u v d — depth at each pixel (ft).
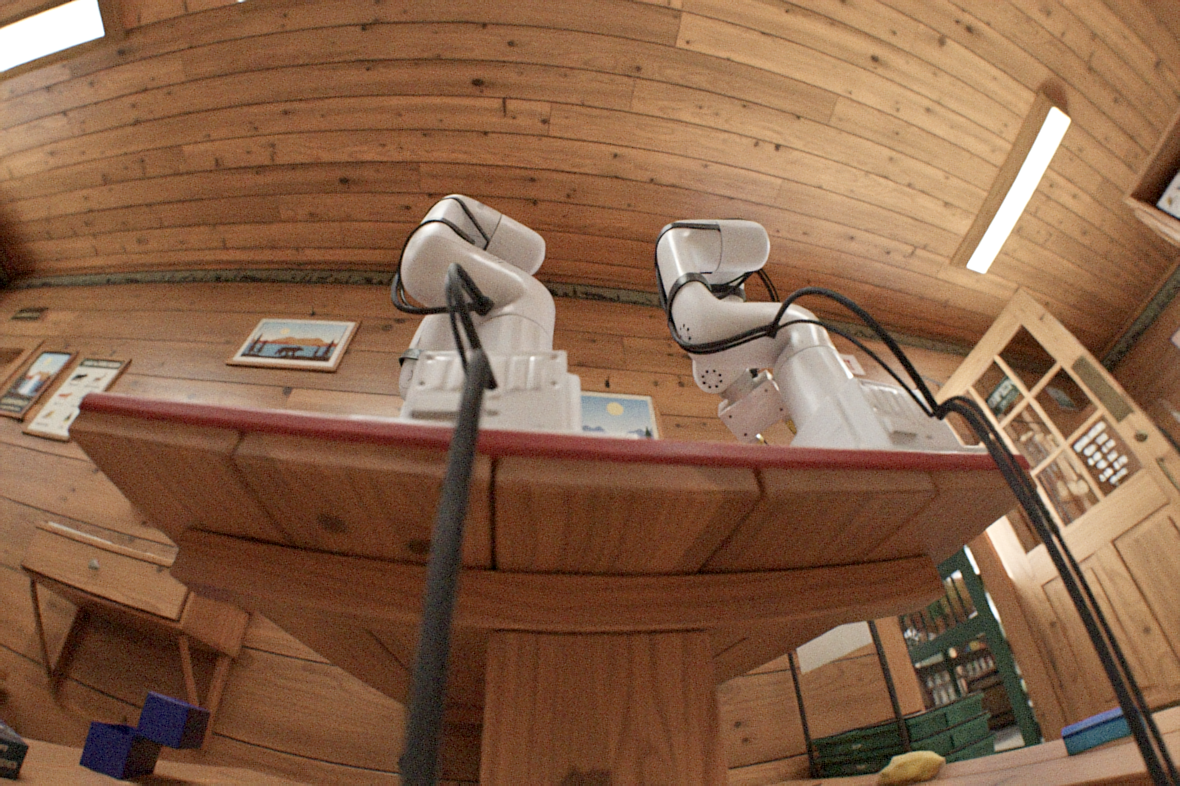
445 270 1.354
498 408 0.891
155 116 5.741
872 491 0.741
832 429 1.097
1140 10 3.350
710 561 0.914
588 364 7.035
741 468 0.748
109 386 5.355
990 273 8.374
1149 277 7.632
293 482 0.677
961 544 0.997
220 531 0.842
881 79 5.746
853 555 0.949
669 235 1.948
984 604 5.134
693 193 7.640
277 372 6.119
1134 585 2.850
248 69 5.543
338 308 7.383
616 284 8.909
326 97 6.131
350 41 5.511
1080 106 5.074
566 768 0.638
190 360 6.052
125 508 4.124
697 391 6.896
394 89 6.177
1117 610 3.000
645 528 0.779
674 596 0.892
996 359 5.526
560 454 0.721
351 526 0.782
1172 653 2.188
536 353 1.011
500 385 0.933
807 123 6.519
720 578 0.929
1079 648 3.357
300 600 0.777
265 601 0.790
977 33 4.744
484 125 6.738
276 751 2.870
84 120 5.378
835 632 3.352
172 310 6.905
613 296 8.555
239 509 0.758
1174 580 2.391
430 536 0.800
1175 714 0.647
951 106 5.826
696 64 5.969
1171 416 6.763
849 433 1.034
